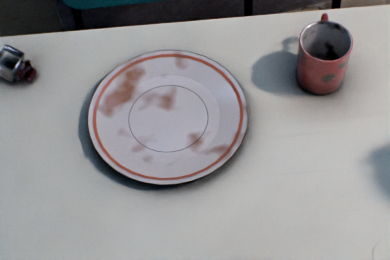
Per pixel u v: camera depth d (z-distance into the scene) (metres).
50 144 1.151
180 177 1.092
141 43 1.250
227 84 1.180
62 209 1.091
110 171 1.122
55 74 1.222
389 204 1.078
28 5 2.294
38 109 1.186
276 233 1.060
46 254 1.055
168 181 1.089
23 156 1.141
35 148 1.148
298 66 1.163
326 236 1.055
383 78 1.196
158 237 1.063
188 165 1.110
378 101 1.173
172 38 1.254
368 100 1.174
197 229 1.067
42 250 1.058
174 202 1.091
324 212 1.075
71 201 1.098
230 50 1.236
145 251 1.052
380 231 1.056
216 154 1.115
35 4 2.295
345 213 1.073
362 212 1.073
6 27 2.251
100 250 1.055
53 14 2.272
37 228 1.076
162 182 1.088
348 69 1.207
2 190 1.111
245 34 1.253
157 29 1.265
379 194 1.087
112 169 1.124
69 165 1.130
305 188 1.096
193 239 1.059
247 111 1.146
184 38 1.253
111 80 1.189
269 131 1.150
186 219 1.076
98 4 1.414
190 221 1.074
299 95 1.184
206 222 1.073
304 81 1.169
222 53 1.233
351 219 1.067
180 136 1.143
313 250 1.044
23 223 1.081
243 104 1.156
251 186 1.101
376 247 1.044
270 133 1.148
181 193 1.099
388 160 1.116
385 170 1.108
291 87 1.192
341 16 1.267
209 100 1.176
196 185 1.105
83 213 1.087
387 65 1.209
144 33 1.261
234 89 1.172
